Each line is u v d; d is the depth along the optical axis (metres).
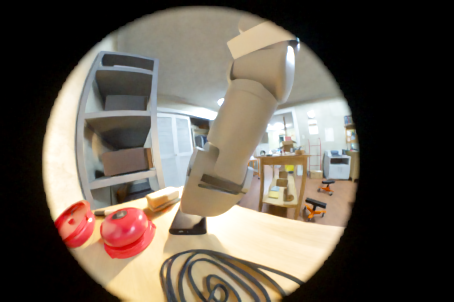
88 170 0.310
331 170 0.941
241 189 0.108
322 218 0.455
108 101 0.309
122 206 0.233
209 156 0.098
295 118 1.770
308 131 1.554
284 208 0.973
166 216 0.195
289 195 0.811
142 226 0.116
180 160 2.004
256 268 0.055
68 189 0.135
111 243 0.069
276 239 0.085
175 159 1.926
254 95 0.062
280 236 0.086
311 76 0.610
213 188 0.108
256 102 0.064
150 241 0.112
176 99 1.827
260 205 1.038
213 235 0.128
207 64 0.962
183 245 0.111
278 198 0.952
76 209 0.083
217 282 0.051
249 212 0.170
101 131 0.445
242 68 0.063
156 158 0.476
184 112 1.977
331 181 0.690
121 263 0.059
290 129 5.310
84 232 0.061
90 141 0.348
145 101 0.454
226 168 0.095
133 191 0.822
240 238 0.111
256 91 0.060
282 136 3.795
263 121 0.072
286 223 0.104
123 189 0.785
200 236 0.129
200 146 2.768
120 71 0.296
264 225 0.121
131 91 0.521
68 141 0.152
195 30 0.402
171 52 0.668
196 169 0.094
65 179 0.128
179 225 0.141
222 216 0.178
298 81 0.903
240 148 0.085
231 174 0.099
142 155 0.479
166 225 0.162
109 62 0.251
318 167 1.439
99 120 0.320
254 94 0.062
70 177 0.158
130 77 0.381
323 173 1.283
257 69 0.052
